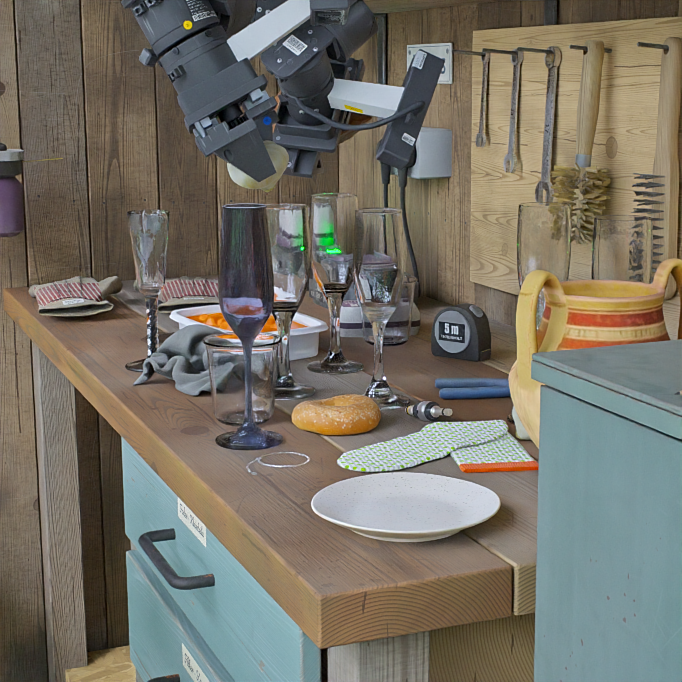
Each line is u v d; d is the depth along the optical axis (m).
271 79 2.435
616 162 1.627
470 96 2.008
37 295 2.053
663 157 1.500
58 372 2.284
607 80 1.632
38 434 2.325
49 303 2.008
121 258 2.391
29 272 2.337
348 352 1.753
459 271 2.087
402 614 0.965
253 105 1.076
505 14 1.892
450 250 2.110
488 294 2.004
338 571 0.983
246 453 1.290
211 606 1.279
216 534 1.168
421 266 2.213
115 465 2.454
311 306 2.101
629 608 0.831
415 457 1.258
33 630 2.452
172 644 1.439
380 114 1.398
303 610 0.969
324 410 1.349
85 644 2.387
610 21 1.617
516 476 1.211
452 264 2.107
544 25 1.778
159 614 1.485
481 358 1.690
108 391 1.551
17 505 2.400
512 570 1.000
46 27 2.275
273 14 1.072
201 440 1.337
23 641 2.448
